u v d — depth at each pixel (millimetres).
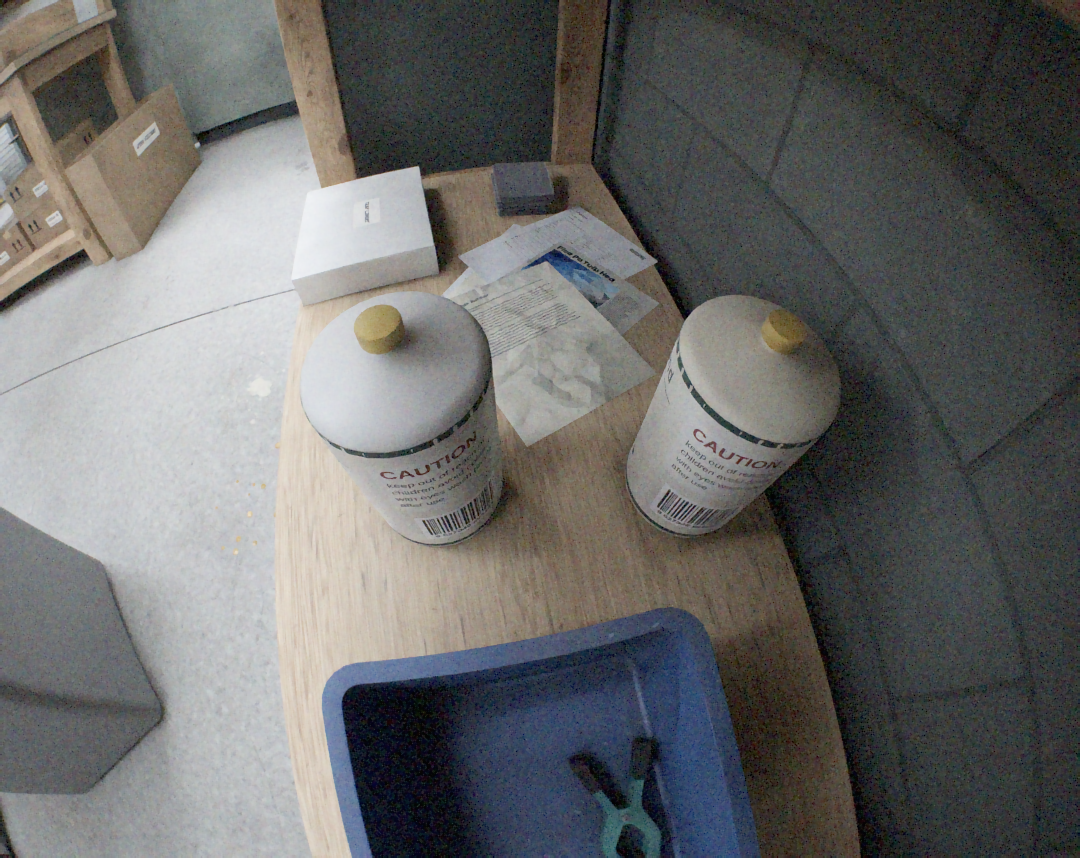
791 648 428
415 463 309
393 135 882
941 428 296
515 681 413
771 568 479
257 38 1194
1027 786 123
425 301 341
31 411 745
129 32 850
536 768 366
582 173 910
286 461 537
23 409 747
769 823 320
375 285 698
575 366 621
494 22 696
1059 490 170
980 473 253
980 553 251
